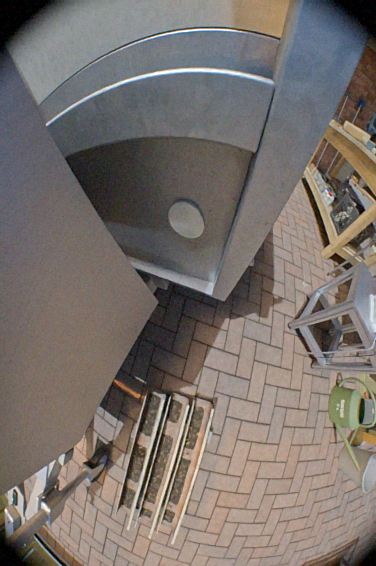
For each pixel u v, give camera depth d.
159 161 0.115
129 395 0.670
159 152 0.106
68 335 0.125
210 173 0.113
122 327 0.245
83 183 0.157
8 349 0.056
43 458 0.103
